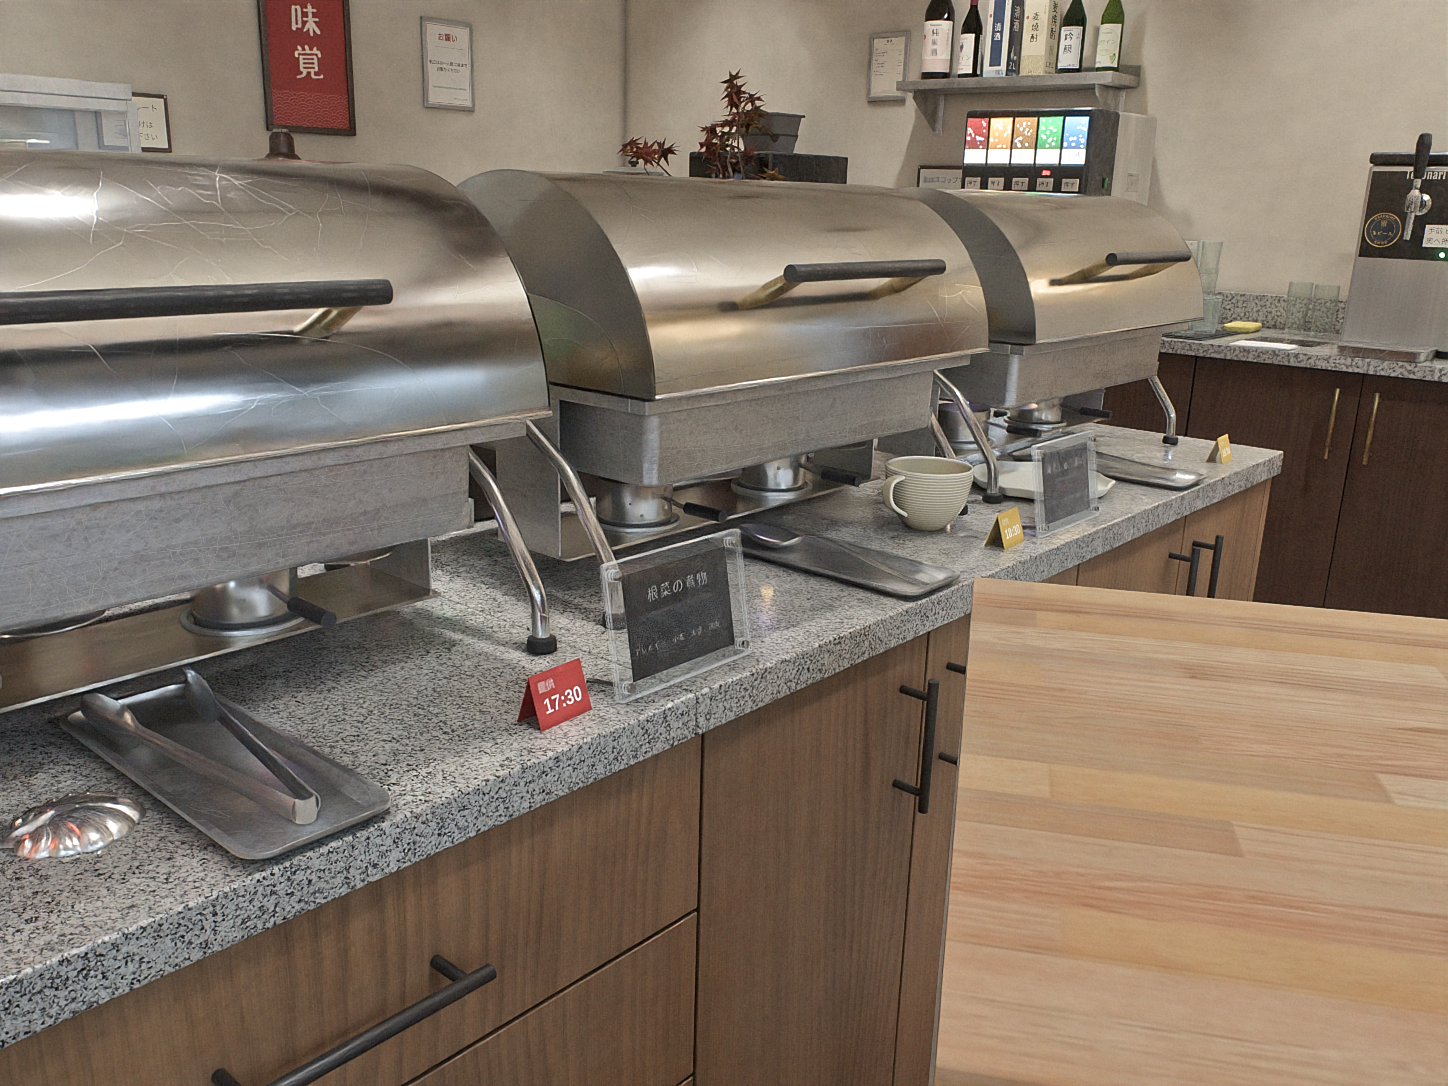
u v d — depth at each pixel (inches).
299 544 35.51
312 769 33.34
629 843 39.15
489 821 33.74
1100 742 29.50
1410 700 32.60
